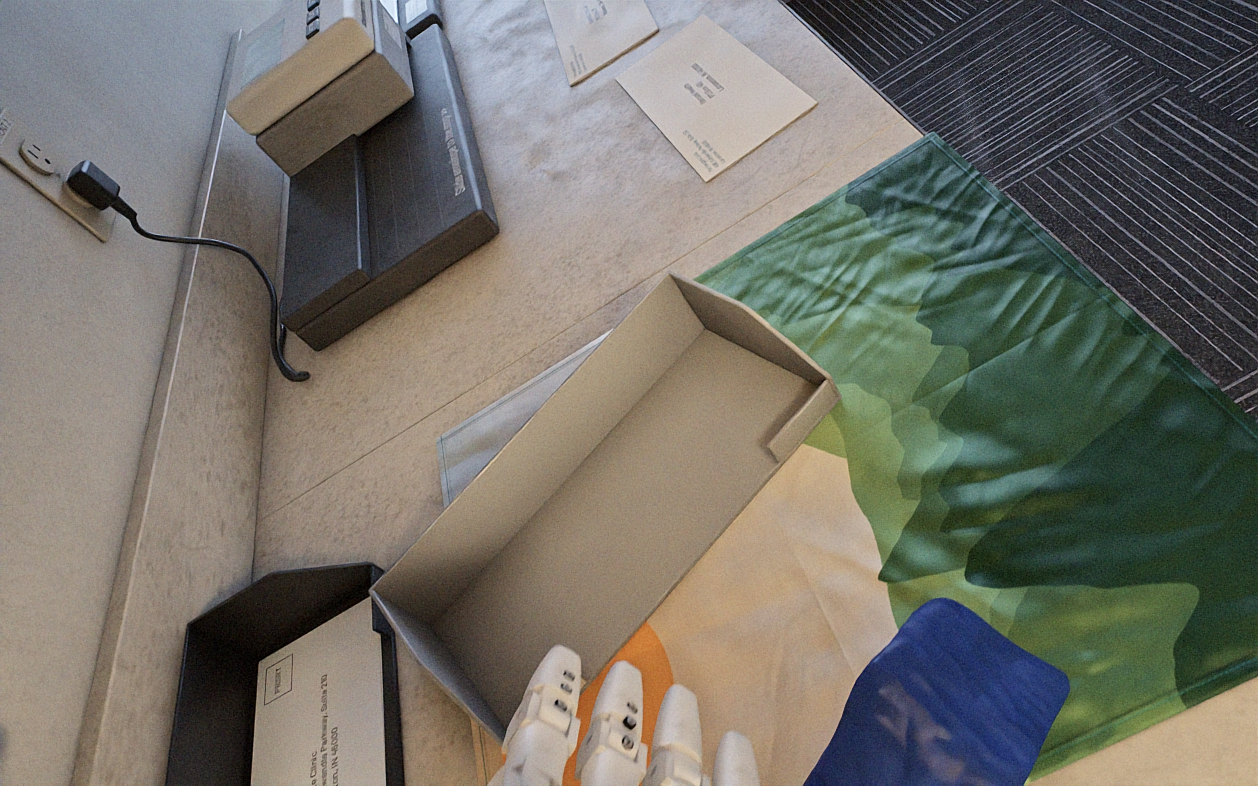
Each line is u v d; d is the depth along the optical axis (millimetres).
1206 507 386
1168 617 369
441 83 993
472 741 505
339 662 587
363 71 948
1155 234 1561
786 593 461
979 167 1858
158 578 608
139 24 1073
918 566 435
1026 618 396
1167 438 412
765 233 634
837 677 422
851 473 483
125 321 755
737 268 625
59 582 561
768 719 427
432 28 1111
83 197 775
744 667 449
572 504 565
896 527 452
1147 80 1772
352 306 817
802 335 559
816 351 546
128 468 667
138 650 562
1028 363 469
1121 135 1724
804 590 457
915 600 425
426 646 509
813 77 715
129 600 577
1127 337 450
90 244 767
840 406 513
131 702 537
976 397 473
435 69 1026
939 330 510
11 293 655
